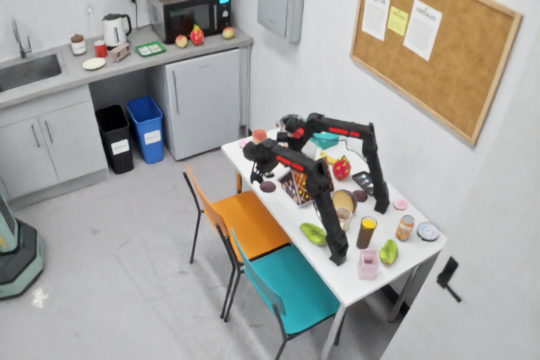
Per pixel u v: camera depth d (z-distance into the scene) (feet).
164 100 9.836
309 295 6.425
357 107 7.126
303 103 8.623
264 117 10.419
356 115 7.222
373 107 6.758
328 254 5.776
